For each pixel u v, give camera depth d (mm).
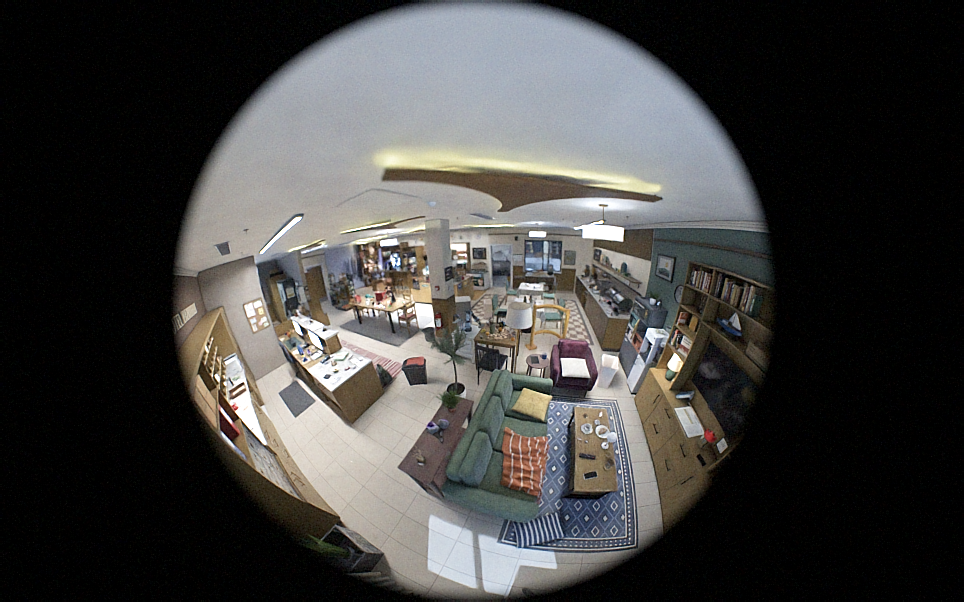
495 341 3101
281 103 136
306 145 365
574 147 610
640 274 2956
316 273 7679
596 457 1225
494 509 867
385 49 130
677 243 1693
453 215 3226
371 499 1121
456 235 8819
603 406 2222
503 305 6722
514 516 811
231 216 494
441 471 1470
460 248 8961
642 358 2146
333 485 1132
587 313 5133
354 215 1896
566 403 2451
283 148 309
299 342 2927
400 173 739
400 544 700
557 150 672
